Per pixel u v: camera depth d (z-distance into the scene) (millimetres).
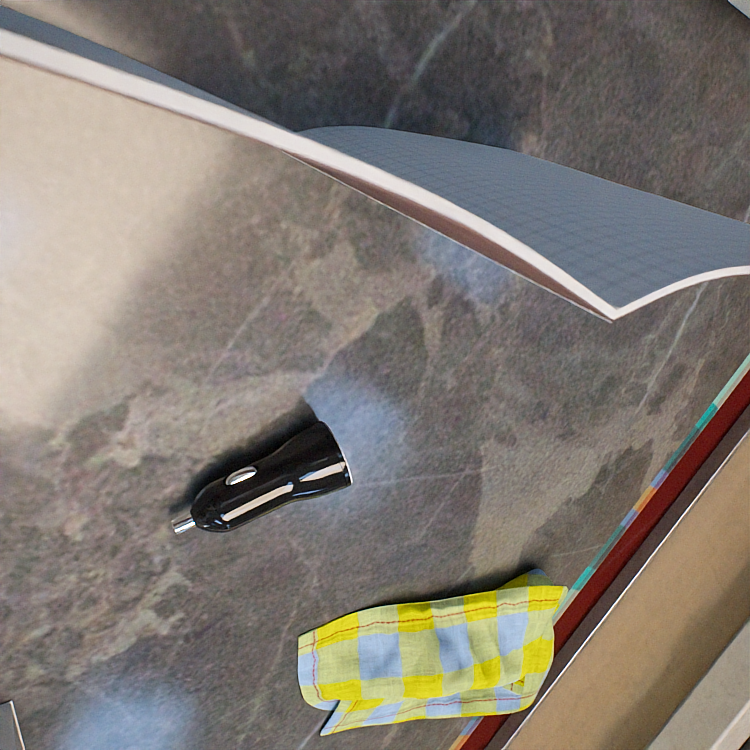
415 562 354
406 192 75
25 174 181
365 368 275
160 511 253
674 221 155
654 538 516
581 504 418
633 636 504
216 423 249
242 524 251
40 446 217
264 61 200
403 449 309
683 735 447
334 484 257
